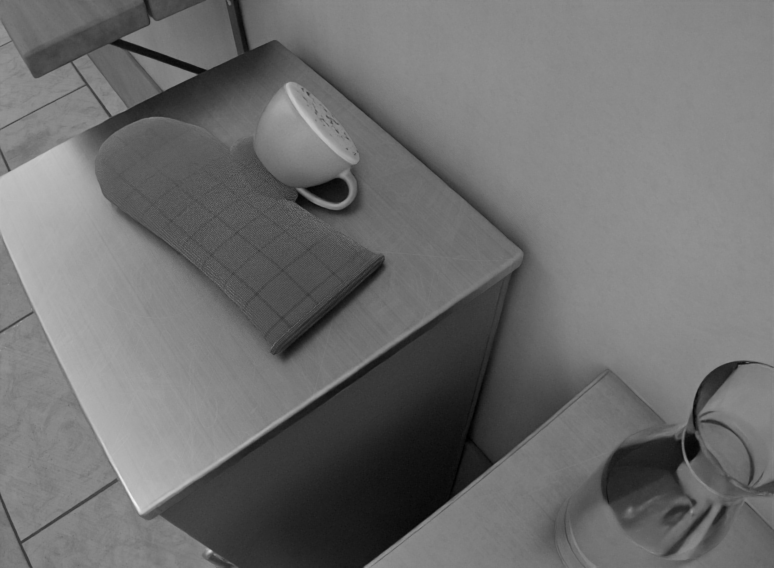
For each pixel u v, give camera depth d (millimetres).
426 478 1000
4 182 623
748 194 353
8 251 571
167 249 567
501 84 491
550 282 591
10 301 1715
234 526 589
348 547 1005
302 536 773
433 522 507
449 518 509
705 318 440
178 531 1359
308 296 516
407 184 605
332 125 567
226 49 986
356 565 1182
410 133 655
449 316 562
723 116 338
